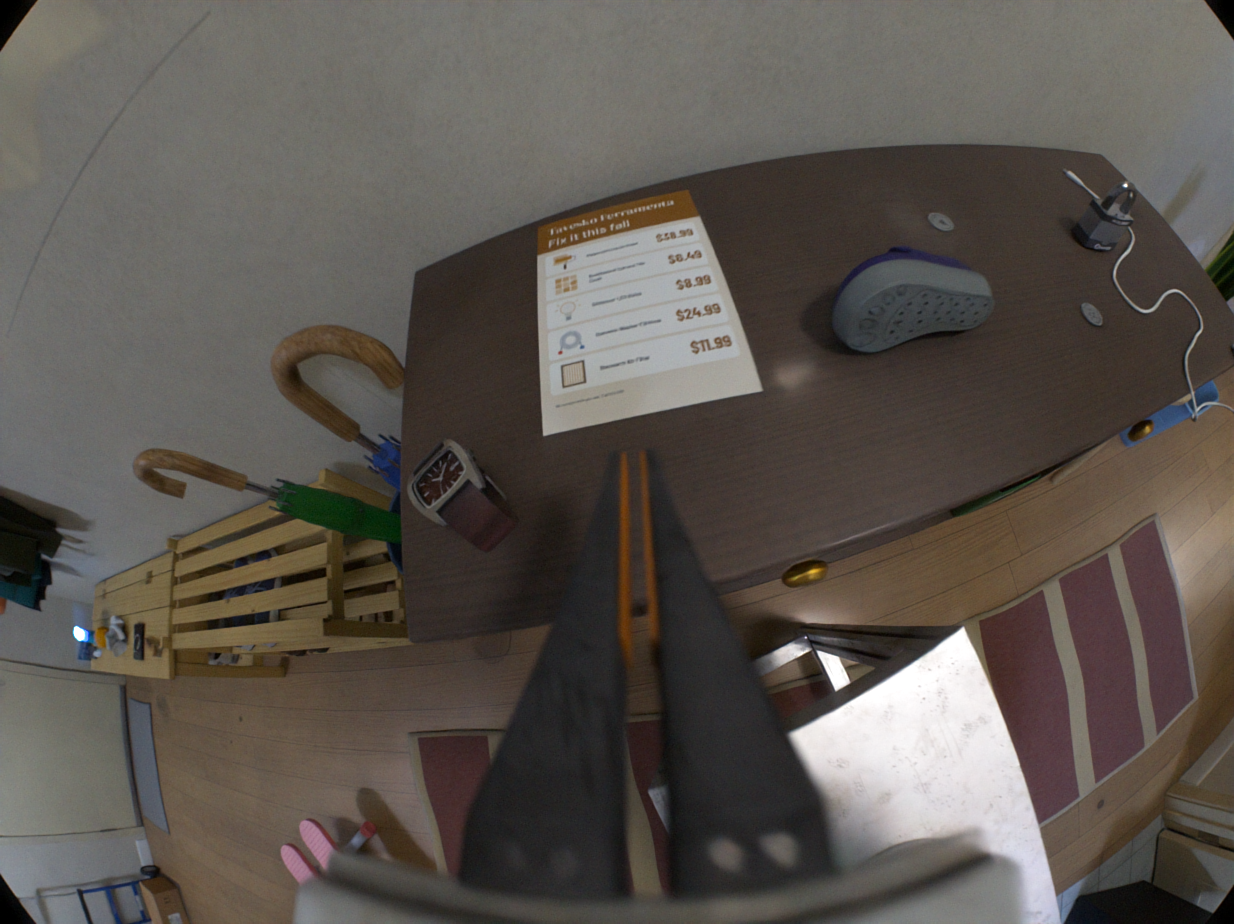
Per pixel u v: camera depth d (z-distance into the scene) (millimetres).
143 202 188
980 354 224
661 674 70
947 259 212
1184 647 503
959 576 829
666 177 351
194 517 721
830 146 329
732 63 249
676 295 285
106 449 418
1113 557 694
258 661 1033
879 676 301
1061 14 129
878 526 206
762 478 230
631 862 752
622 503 108
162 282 264
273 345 404
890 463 216
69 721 831
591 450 259
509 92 248
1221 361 150
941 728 253
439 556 256
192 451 518
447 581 248
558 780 55
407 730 976
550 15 198
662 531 97
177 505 652
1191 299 177
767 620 911
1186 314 176
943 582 836
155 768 1066
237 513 761
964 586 818
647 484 113
